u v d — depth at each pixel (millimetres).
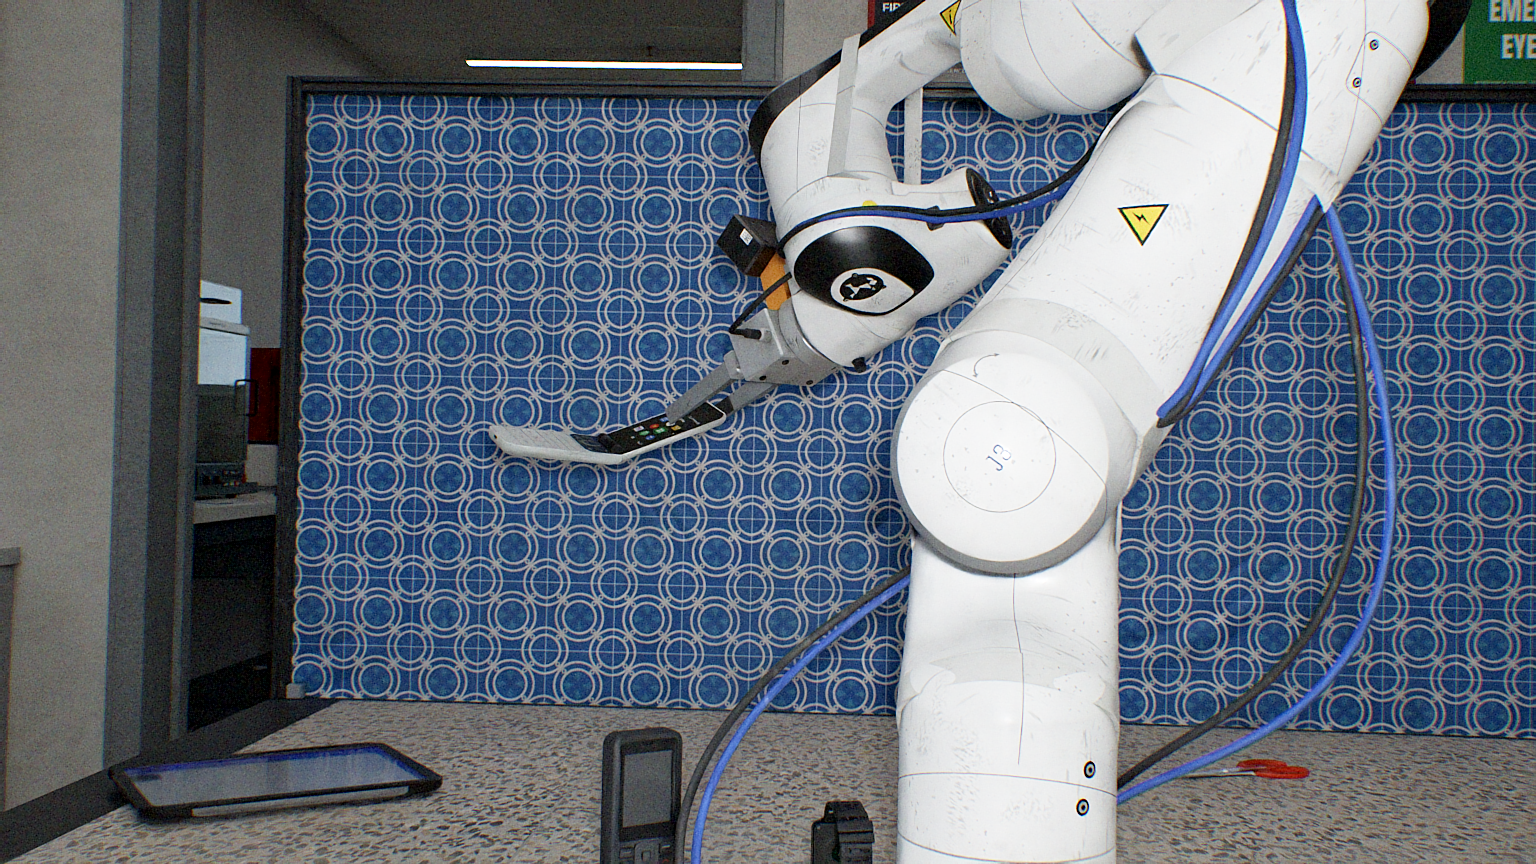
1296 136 643
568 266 1929
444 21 6496
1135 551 1882
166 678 2397
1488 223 1865
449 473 1933
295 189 1930
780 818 1349
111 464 2331
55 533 2333
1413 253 1869
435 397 1936
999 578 777
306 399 1945
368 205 1945
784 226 1091
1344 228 1875
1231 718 1872
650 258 1923
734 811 1371
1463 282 1865
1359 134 709
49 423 2337
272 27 5988
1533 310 1860
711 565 1912
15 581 2335
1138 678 1879
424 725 1754
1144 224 701
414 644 1932
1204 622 1876
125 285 2328
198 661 5423
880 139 1112
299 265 1941
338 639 1937
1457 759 1699
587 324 1926
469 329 1935
